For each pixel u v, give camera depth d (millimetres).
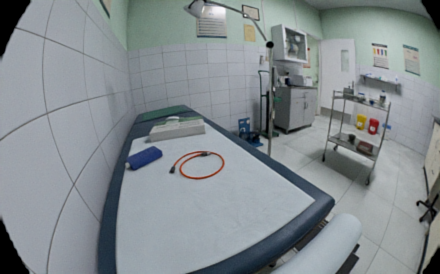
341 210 901
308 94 2344
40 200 91
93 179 360
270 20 2003
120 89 989
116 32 786
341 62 2479
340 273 294
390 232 467
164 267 184
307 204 304
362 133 2254
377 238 507
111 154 604
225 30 1770
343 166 1437
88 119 404
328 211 299
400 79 1297
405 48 856
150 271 170
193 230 271
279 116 2489
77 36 247
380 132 2093
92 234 230
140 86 1560
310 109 2511
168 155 587
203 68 1853
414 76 908
